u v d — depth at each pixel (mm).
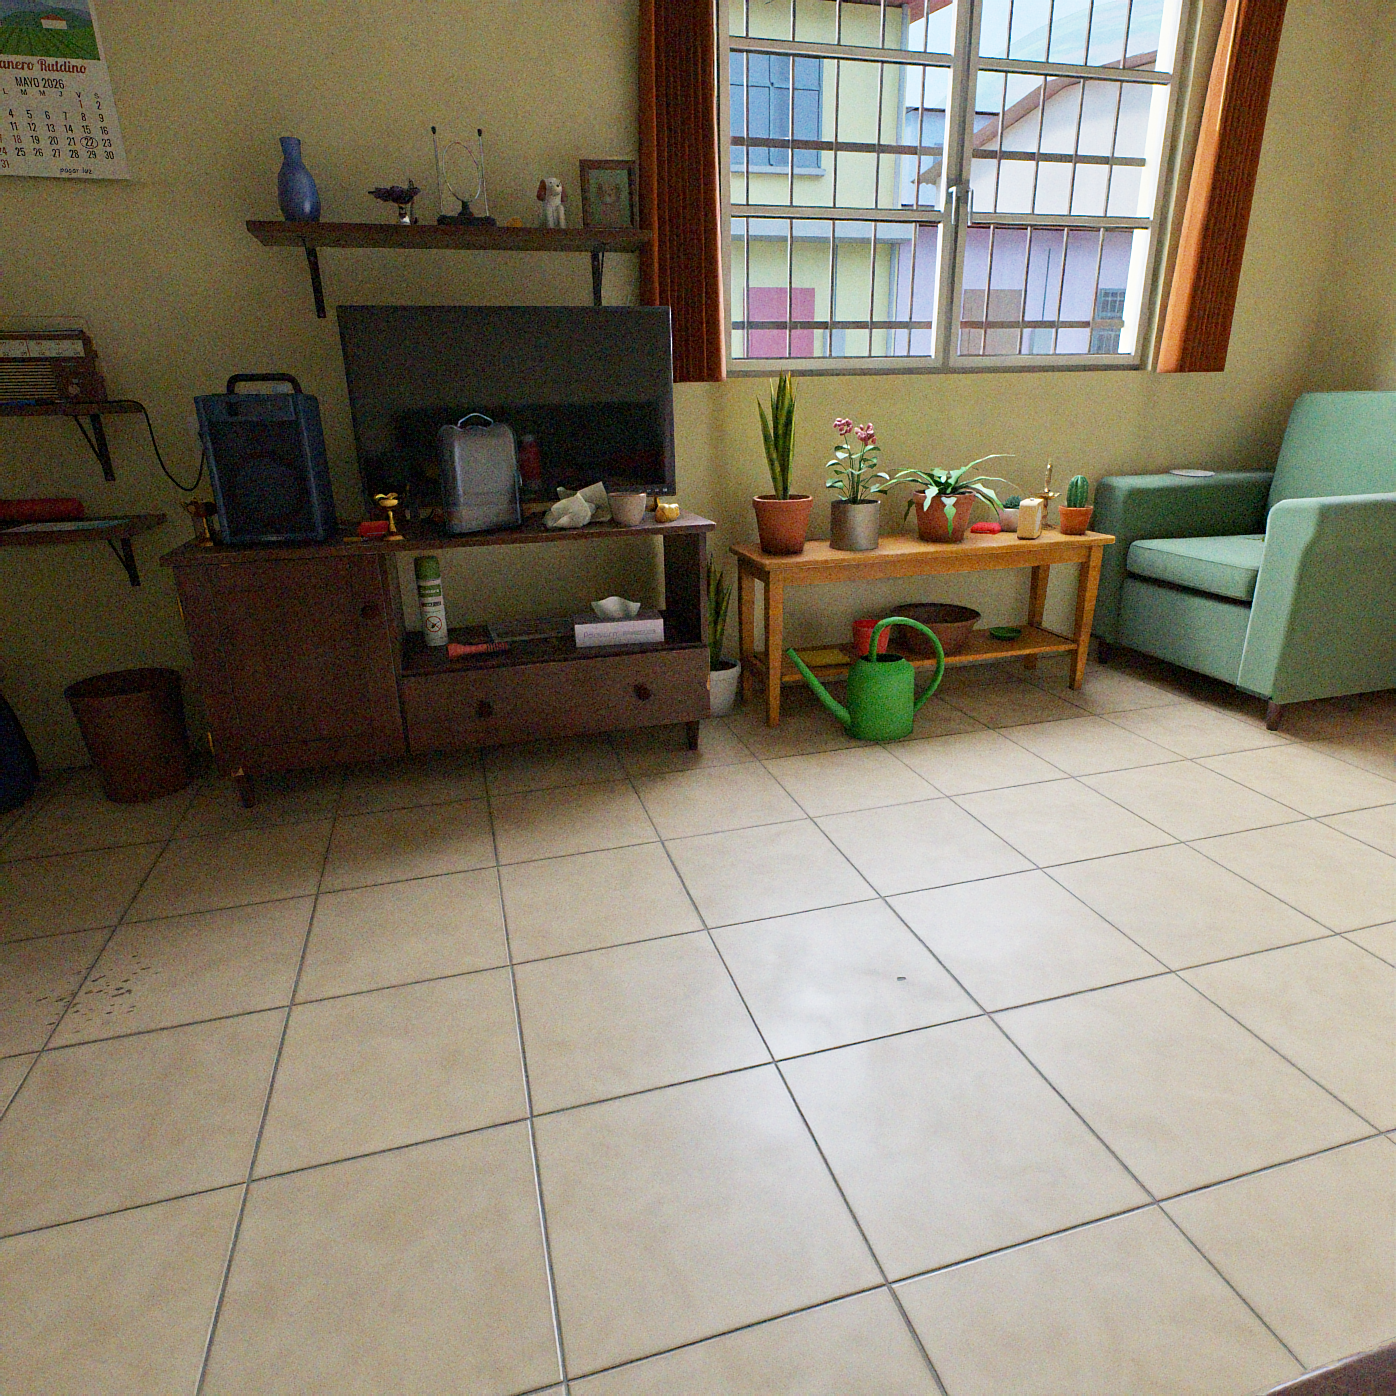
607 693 2098
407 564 2293
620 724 2133
